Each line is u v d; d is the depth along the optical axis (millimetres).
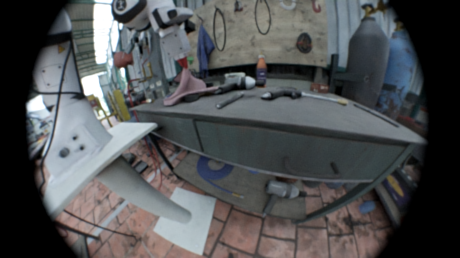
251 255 252
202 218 488
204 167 796
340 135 93
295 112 133
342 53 335
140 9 82
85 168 59
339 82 413
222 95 321
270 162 178
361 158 77
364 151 71
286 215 362
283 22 340
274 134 145
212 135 210
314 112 127
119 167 165
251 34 457
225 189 596
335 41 330
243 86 400
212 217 506
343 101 141
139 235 267
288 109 147
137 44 456
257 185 597
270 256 223
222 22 469
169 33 171
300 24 303
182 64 270
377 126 53
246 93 325
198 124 213
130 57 1154
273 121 112
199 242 329
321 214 206
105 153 106
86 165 65
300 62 424
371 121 69
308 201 474
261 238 340
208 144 235
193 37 599
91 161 78
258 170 211
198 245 310
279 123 108
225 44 554
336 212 292
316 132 113
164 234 334
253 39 471
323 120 99
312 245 192
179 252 251
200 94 302
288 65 579
